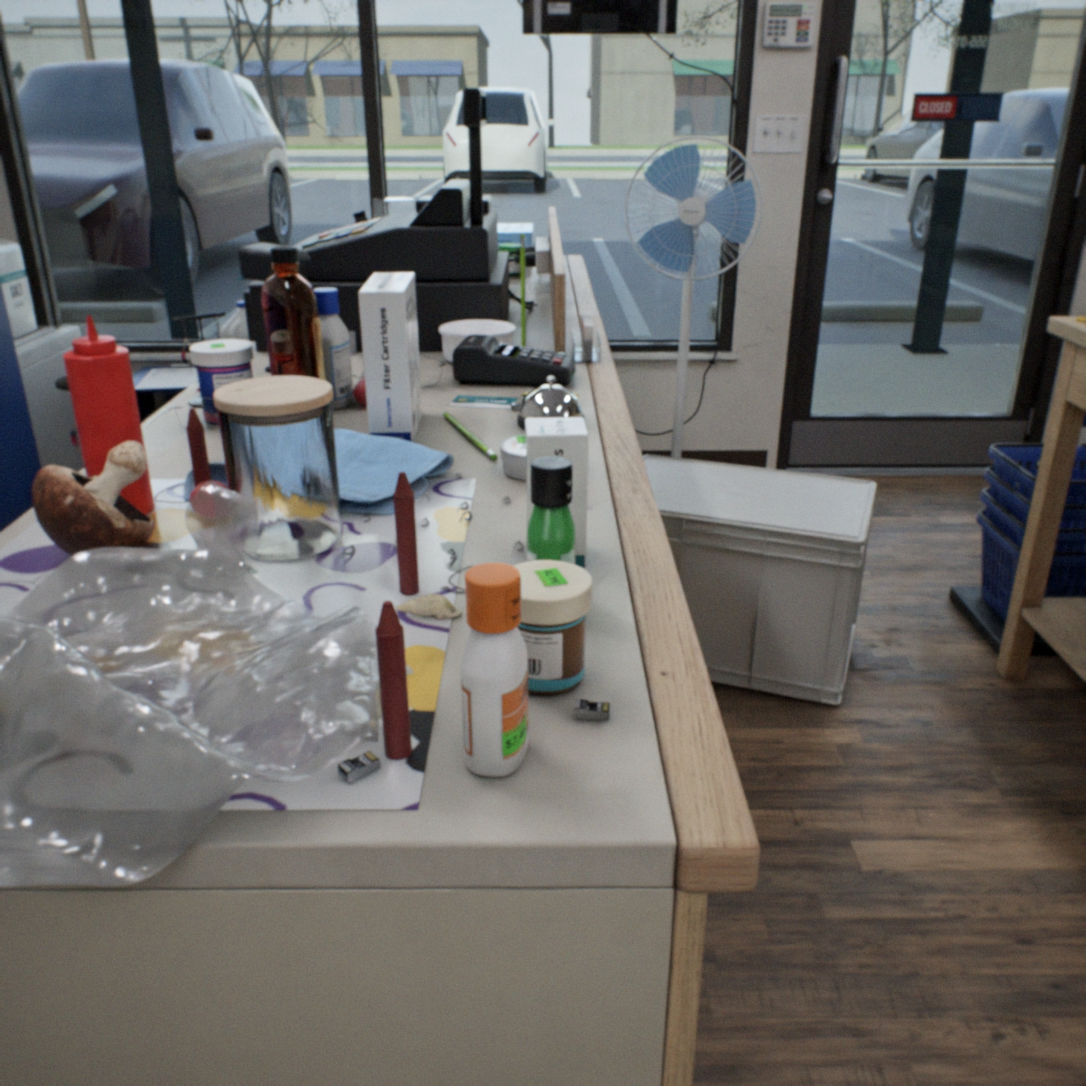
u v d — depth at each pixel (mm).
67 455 3340
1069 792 1978
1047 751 2106
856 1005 1506
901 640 2552
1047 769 2048
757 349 3533
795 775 2030
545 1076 595
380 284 1117
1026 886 1738
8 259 3196
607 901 539
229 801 554
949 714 2236
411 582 785
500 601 538
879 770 2046
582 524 823
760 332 3508
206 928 546
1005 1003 1509
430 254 1565
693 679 674
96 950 552
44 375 3186
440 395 1360
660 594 793
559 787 566
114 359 884
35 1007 570
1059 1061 1416
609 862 528
